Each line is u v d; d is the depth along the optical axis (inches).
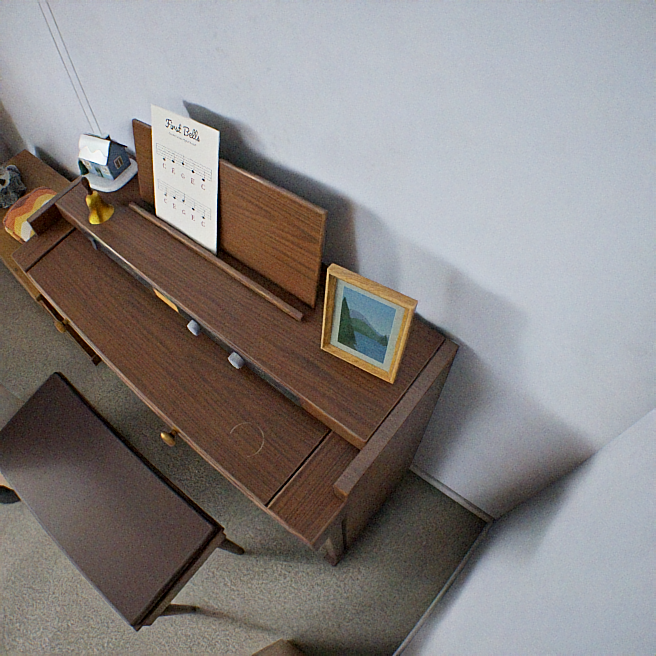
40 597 51.79
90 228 40.97
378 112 23.12
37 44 43.68
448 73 18.73
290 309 34.17
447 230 26.19
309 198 32.94
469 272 27.43
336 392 31.15
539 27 14.53
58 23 37.17
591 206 18.60
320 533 28.37
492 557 40.85
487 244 24.82
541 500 37.75
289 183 33.18
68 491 41.39
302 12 20.99
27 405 46.55
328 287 28.44
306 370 32.11
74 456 43.34
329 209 32.35
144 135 36.45
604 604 15.31
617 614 13.87
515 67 16.44
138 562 37.80
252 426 32.67
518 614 23.65
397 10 17.83
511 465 41.08
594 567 18.61
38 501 40.82
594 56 13.93
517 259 24.03
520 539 35.65
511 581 29.71
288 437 32.12
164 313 38.16
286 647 44.26
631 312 20.78
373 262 33.46
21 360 71.93
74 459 43.17
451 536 54.94
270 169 33.42
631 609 13.22
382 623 49.87
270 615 51.01
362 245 32.86
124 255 38.76
